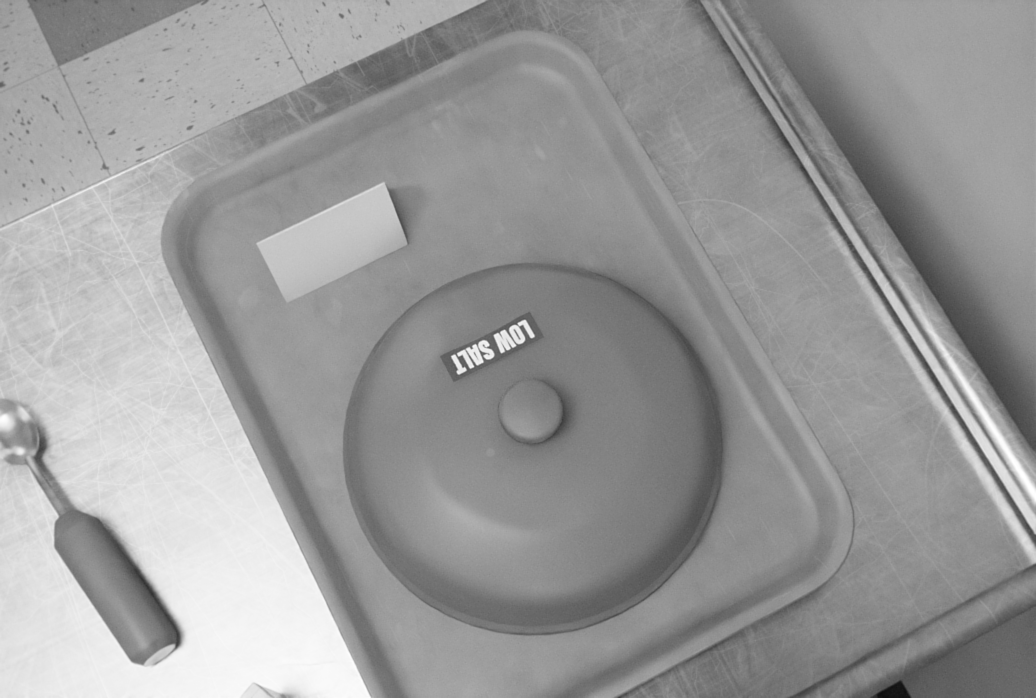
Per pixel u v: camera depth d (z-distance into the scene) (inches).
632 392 34.65
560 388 34.65
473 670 35.31
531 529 33.73
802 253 38.48
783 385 36.53
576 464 34.12
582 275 36.07
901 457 36.84
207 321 37.33
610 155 39.16
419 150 39.35
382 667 35.04
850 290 38.16
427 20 83.04
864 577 35.97
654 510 34.13
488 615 34.73
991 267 39.74
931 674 63.09
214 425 37.33
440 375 34.83
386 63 40.28
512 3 40.77
